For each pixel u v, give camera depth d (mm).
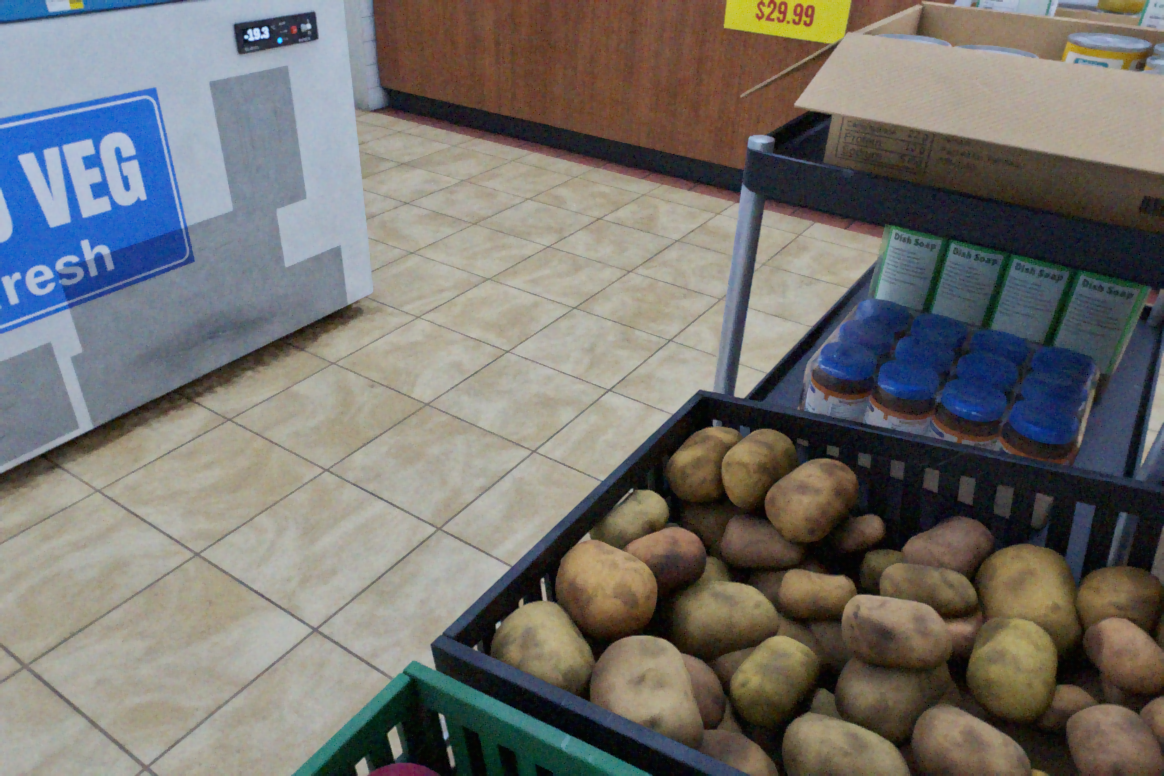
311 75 1957
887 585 686
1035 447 917
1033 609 645
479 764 625
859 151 852
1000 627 628
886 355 1064
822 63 2878
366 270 2305
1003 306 1194
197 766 1226
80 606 1464
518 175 3360
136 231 1729
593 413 2002
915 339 1058
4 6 1416
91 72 1561
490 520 1680
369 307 2401
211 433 1885
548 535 665
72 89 1543
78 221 1627
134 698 1316
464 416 1973
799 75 2937
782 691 593
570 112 3505
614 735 500
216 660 1380
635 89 3299
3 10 1417
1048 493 690
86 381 1745
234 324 2003
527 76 3544
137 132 1665
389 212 2992
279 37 1849
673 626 672
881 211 787
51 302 1634
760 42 2961
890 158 838
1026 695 587
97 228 1661
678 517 847
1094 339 1144
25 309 1599
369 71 3949
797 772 550
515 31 3483
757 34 2955
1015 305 1182
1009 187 792
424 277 2573
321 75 1979
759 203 860
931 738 554
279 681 1350
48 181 1559
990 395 956
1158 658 588
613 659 561
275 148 1939
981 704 604
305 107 1971
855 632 591
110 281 1718
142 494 1709
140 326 1805
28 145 1513
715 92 3127
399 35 3824
